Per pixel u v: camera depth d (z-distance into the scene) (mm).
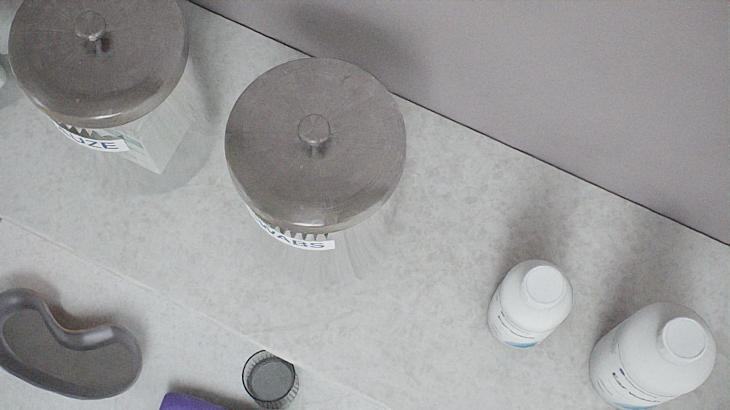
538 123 704
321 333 714
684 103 588
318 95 591
